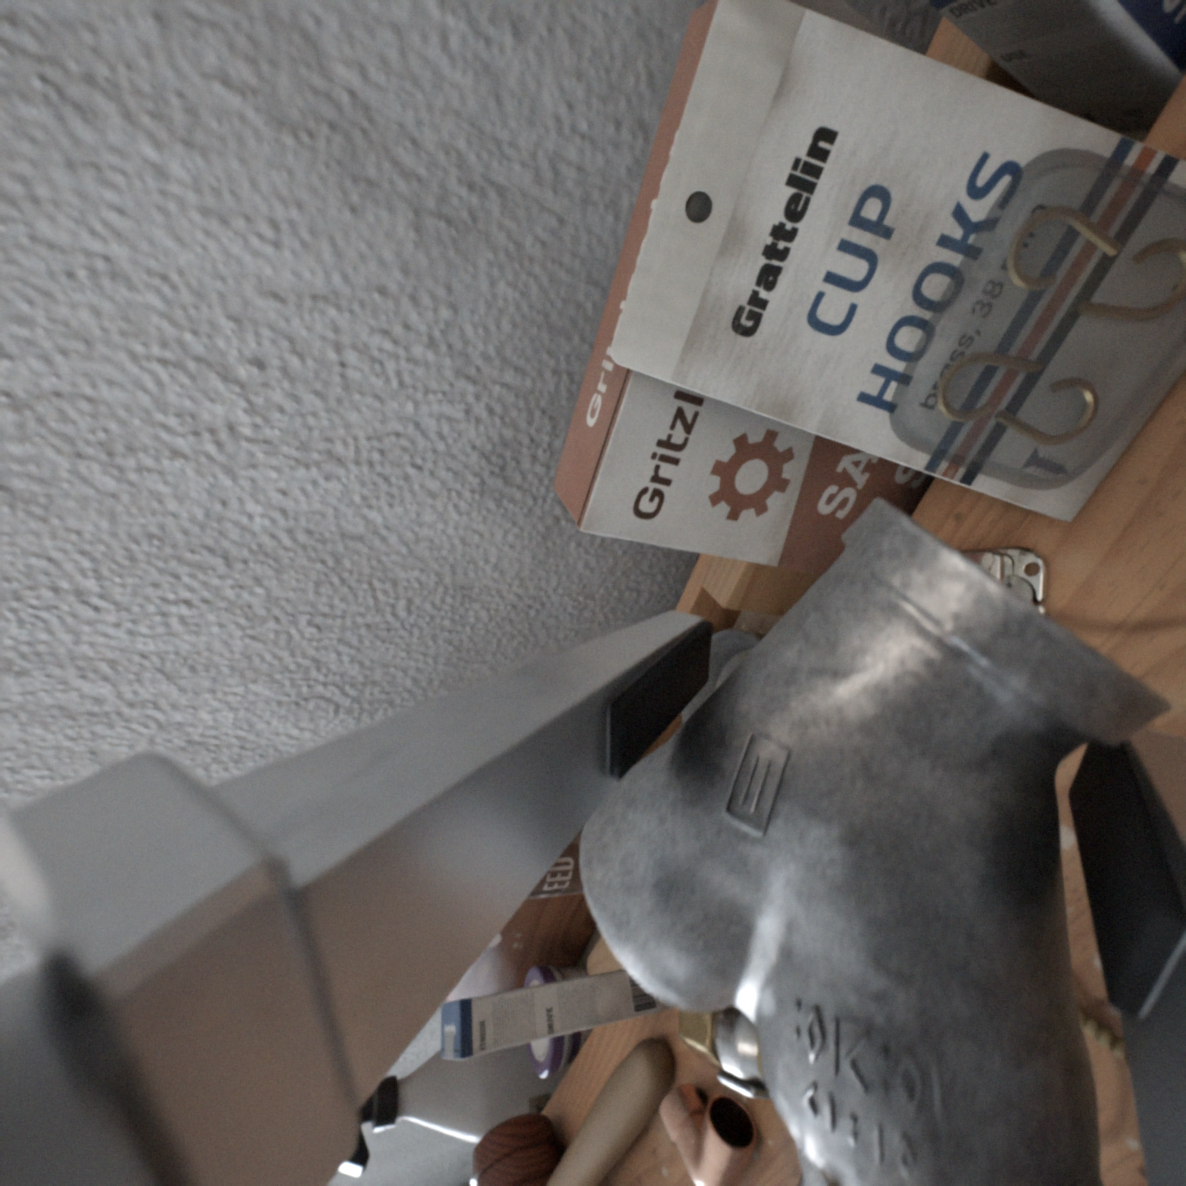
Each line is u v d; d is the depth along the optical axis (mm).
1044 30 181
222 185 232
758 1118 268
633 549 395
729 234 154
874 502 69
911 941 57
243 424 281
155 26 205
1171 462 160
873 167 145
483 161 255
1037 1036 55
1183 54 174
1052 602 183
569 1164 360
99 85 208
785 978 68
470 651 401
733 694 76
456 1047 289
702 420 189
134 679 334
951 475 177
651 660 81
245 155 229
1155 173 141
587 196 273
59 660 315
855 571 66
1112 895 53
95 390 257
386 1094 477
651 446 189
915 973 57
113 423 266
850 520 235
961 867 56
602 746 74
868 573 64
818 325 162
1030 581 187
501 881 60
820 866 63
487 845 56
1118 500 170
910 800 58
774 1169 255
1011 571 192
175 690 345
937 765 57
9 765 340
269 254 248
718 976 75
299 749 399
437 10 226
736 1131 272
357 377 284
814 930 64
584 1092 423
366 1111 470
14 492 267
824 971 63
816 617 68
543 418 325
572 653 79
